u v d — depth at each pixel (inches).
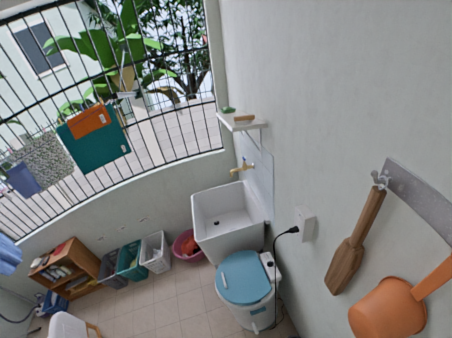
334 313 26.06
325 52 8.84
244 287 38.90
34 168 22.21
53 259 40.47
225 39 25.80
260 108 24.96
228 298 37.12
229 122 26.08
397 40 4.56
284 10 8.71
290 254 37.73
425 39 3.56
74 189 87.93
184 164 56.11
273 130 23.92
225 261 42.85
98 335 48.86
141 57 54.08
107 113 24.79
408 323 9.87
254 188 48.79
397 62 5.42
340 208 16.76
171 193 62.28
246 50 19.64
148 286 67.37
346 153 12.96
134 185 51.45
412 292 10.11
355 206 14.61
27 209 66.92
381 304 10.74
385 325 9.91
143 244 67.77
